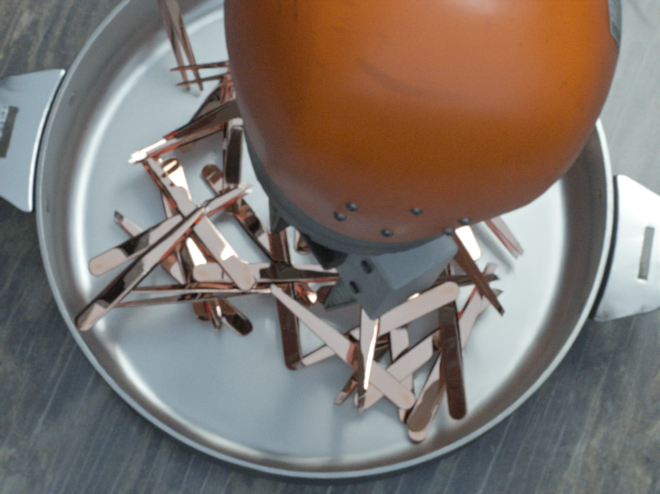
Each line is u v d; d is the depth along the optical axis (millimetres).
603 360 964
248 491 946
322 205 620
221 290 936
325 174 581
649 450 954
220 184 978
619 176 934
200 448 893
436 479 948
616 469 951
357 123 553
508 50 544
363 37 544
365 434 951
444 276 935
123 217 966
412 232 634
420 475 949
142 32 990
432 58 541
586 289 942
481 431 897
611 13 580
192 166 983
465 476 949
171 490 945
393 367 945
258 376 957
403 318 938
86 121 983
